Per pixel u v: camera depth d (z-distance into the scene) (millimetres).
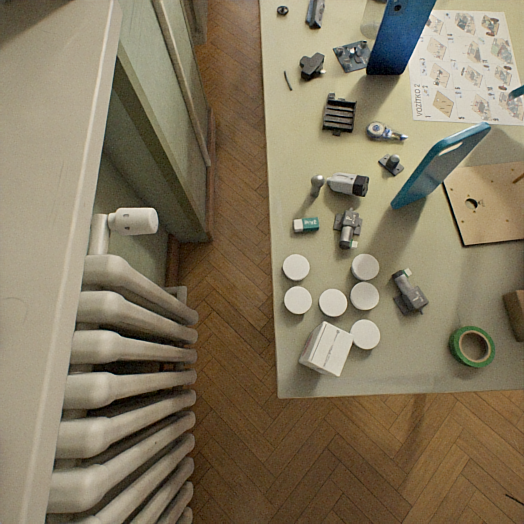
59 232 314
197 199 1100
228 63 1611
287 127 593
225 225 1320
